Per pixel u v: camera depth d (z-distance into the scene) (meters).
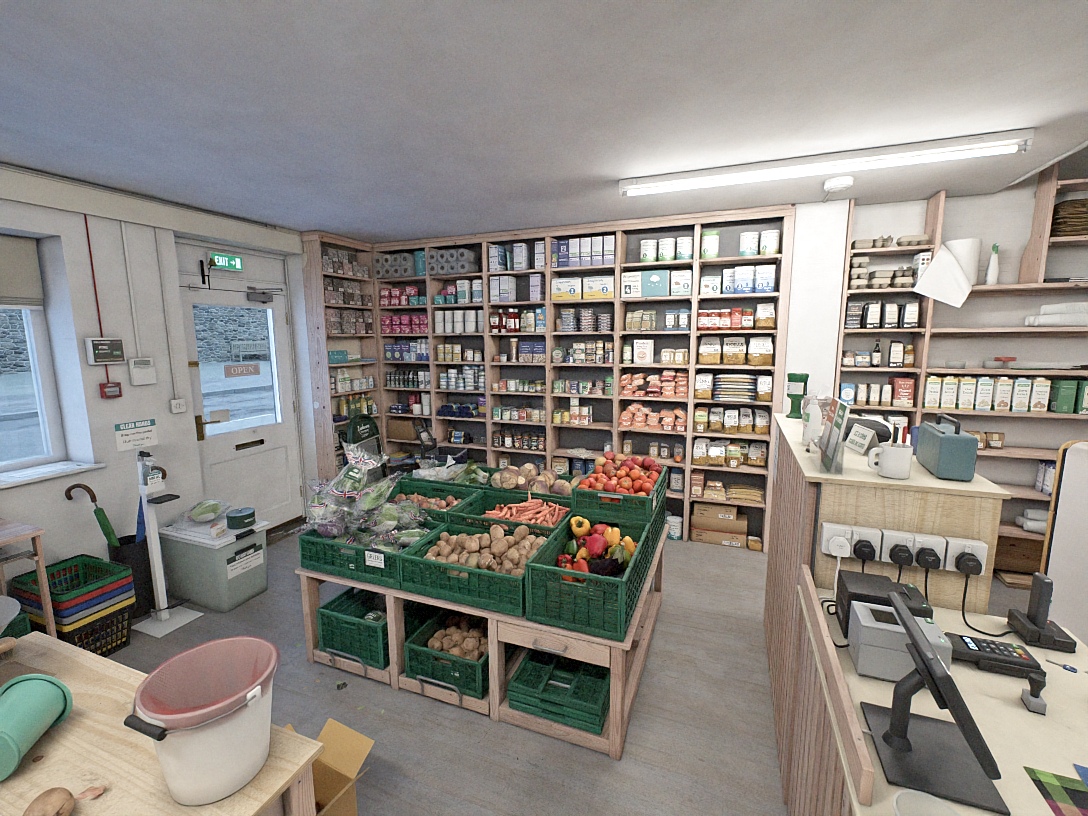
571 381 4.070
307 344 4.208
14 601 1.182
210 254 3.544
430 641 2.359
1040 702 1.006
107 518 2.775
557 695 1.991
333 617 2.394
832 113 1.937
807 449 1.770
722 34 1.420
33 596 2.407
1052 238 2.838
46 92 1.723
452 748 1.961
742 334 3.726
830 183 2.761
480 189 2.908
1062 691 1.072
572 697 1.966
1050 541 2.492
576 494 2.469
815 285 3.318
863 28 1.397
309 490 4.445
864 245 3.193
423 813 1.695
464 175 2.652
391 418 4.927
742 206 3.345
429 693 2.207
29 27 1.363
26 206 2.503
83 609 2.404
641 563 2.167
